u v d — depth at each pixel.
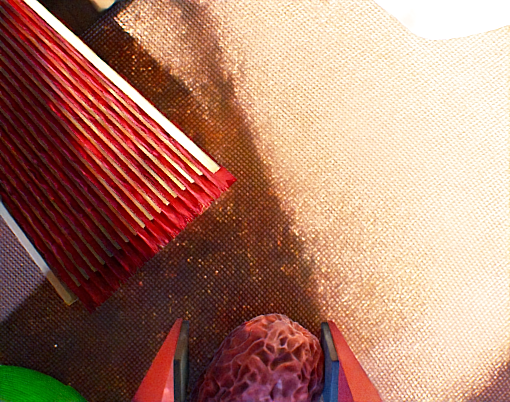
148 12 0.243
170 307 0.247
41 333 0.247
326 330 0.235
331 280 0.247
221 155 0.245
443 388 0.249
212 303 0.247
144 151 0.231
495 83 0.245
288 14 0.243
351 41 0.244
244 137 0.245
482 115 0.245
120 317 0.247
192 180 0.232
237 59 0.243
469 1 0.186
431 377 0.249
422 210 0.246
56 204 0.232
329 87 0.244
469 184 0.246
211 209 0.246
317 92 0.244
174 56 0.243
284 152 0.245
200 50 0.243
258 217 0.246
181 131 0.239
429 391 0.249
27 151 0.228
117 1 0.243
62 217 0.232
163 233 0.234
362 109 0.245
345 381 0.198
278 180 0.246
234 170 0.245
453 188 0.246
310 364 0.222
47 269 0.228
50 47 0.230
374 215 0.246
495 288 0.248
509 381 0.249
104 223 0.230
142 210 0.232
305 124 0.245
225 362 0.223
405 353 0.248
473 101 0.245
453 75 0.245
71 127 0.228
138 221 0.232
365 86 0.244
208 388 0.223
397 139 0.245
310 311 0.247
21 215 0.231
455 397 0.249
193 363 0.248
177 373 0.211
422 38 0.244
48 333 0.247
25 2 0.229
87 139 0.232
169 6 0.243
